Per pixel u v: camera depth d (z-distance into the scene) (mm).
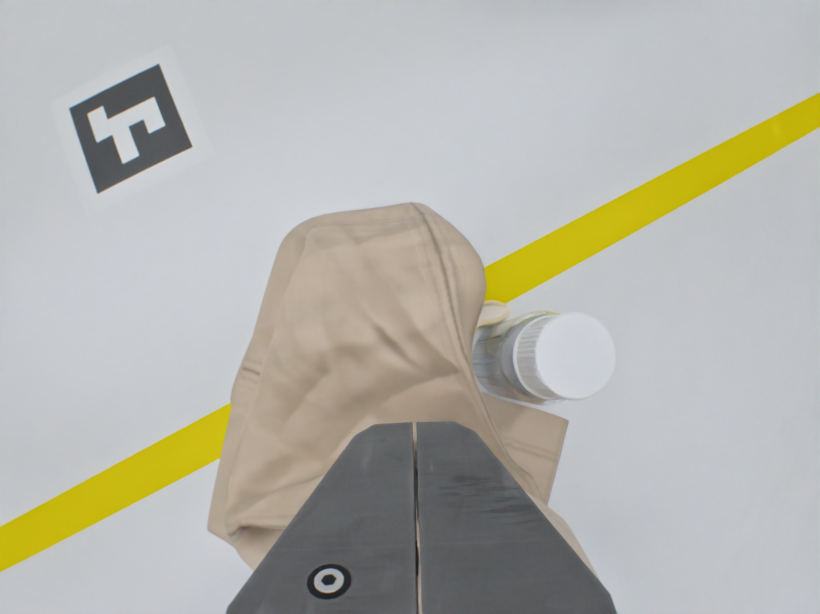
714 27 295
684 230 277
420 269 205
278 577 95
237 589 234
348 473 123
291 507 180
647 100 283
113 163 245
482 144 268
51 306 235
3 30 243
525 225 266
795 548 269
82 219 241
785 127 294
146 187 246
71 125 244
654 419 265
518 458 252
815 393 279
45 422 230
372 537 104
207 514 236
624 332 268
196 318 243
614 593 254
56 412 231
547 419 255
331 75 262
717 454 268
